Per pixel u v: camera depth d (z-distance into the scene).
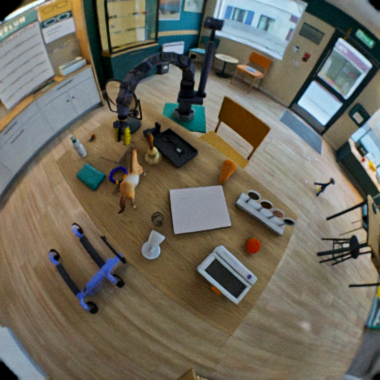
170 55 0.471
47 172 1.274
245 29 1.860
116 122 0.488
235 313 0.439
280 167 1.780
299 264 1.273
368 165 1.804
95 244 1.101
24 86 0.709
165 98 2.050
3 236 0.791
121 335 0.795
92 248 0.992
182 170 0.659
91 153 0.631
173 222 0.550
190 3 1.413
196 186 0.637
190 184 0.636
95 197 0.548
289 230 0.612
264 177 1.662
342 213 1.295
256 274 0.514
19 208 1.008
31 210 1.052
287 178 1.723
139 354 0.733
